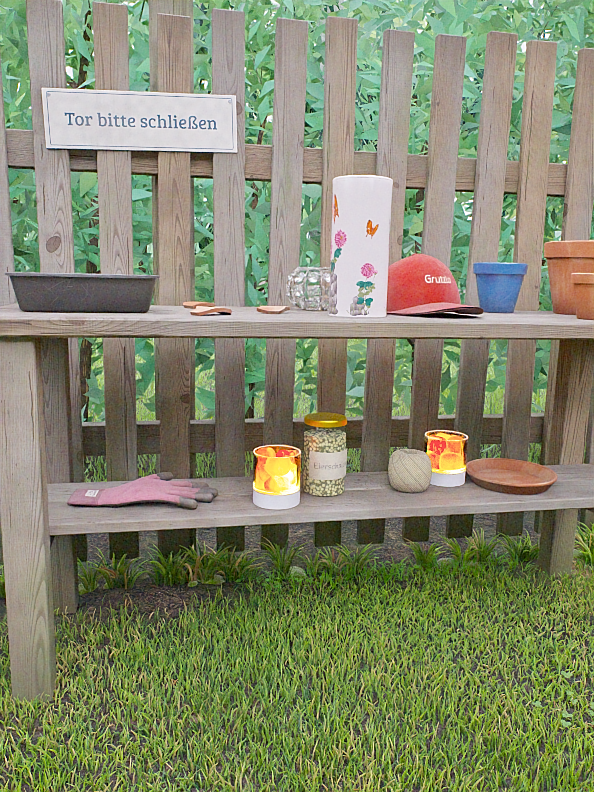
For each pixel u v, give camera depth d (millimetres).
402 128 1392
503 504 1202
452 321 1042
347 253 1049
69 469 1258
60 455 1248
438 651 1208
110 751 937
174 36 1274
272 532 1508
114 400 1381
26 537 986
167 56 1278
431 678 1108
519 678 1132
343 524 1823
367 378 1484
